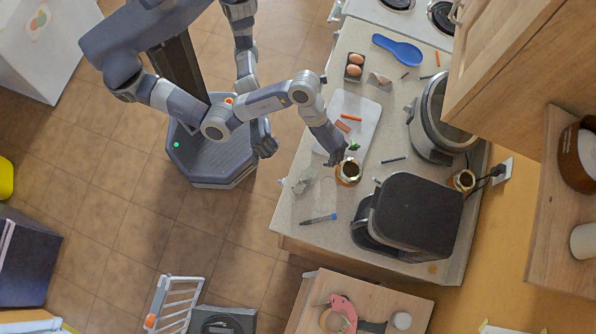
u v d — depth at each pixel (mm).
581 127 582
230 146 1997
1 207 1690
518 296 784
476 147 1341
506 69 591
